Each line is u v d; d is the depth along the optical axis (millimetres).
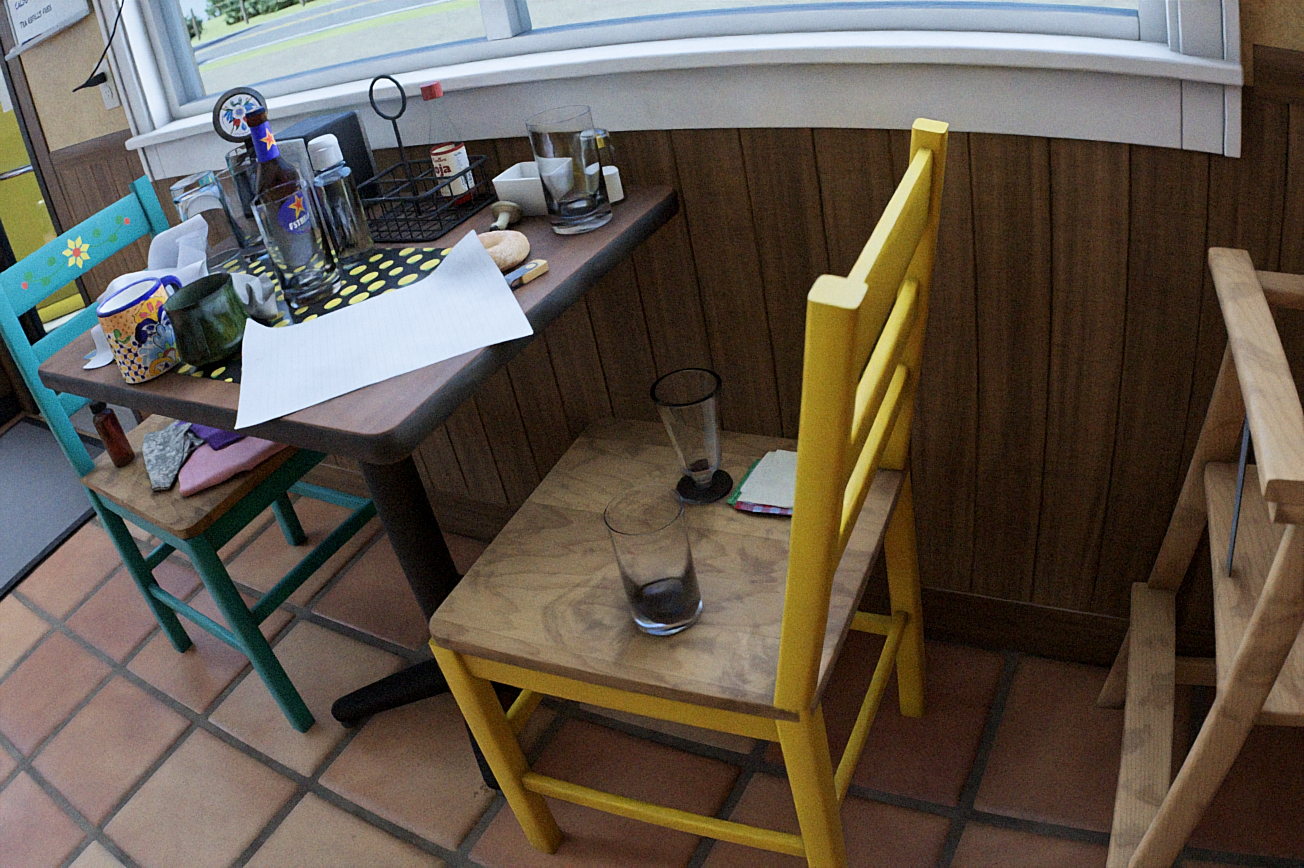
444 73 1259
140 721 1571
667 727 1397
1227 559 767
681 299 1310
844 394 609
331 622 1746
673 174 1199
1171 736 863
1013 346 1098
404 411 796
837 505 673
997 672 1341
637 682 888
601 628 956
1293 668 646
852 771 1019
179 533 1267
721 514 1073
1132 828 786
